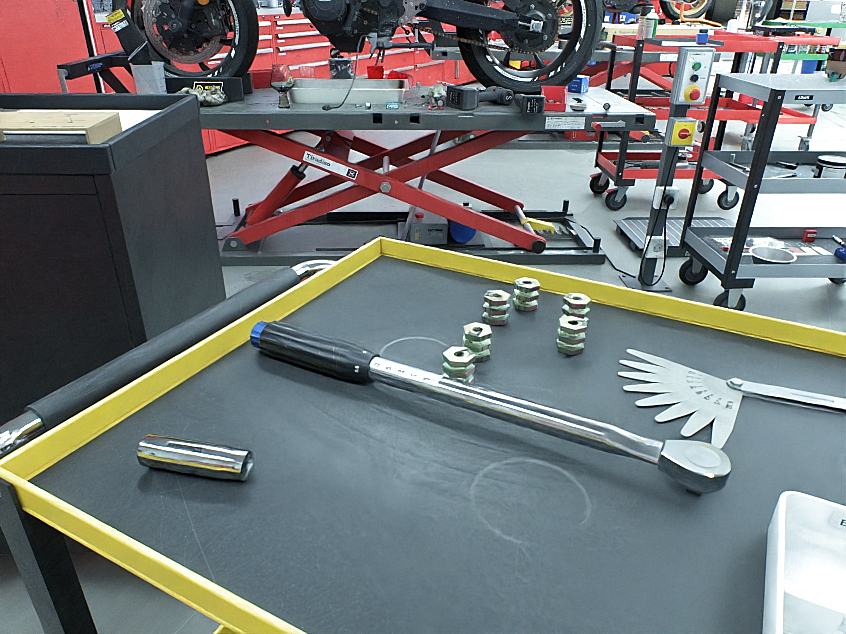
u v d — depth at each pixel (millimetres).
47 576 399
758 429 448
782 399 481
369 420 452
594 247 2891
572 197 3834
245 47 2632
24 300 963
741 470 409
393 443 429
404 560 342
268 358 525
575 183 4109
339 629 305
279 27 4872
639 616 313
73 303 968
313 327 573
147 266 1008
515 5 2529
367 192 2799
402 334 563
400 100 2663
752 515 374
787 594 295
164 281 1082
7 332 987
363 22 2582
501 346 547
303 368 512
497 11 2526
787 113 5152
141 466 406
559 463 413
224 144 4645
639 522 368
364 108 2569
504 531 361
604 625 309
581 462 414
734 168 2252
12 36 3199
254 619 291
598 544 353
